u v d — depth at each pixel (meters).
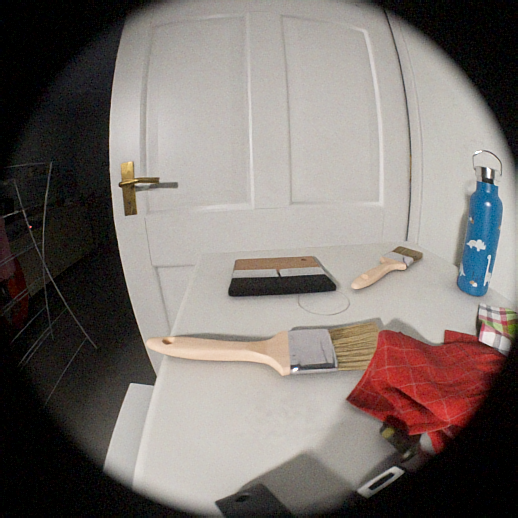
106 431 0.726
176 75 0.518
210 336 0.264
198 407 0.167
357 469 0.101
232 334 0.268
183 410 0.162
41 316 1.539
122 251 0.655
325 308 0.312
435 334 0.224
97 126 3.107
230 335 0.266
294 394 0.181
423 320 0.255
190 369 0.212
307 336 0.237
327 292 0.353
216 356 0.218
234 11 0.452
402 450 0.096
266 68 0.531
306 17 0.473
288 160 0.620
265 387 0.191
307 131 0.600
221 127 0.581
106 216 3.576
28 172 1.896
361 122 0.597
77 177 3.326
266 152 0.608
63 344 1.269
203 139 0.587
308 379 0.197
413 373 0.149
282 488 0.096
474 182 0.384
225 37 0.489
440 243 0.547
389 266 0.395
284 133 0.595
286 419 0.156
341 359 0.200
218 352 0.217
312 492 0.090
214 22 0.467
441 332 0.224
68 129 2.783
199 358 0.218
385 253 0.500
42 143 2.167
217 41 0.492
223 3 0.435
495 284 0.334
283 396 0.180
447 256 0.518
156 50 0.483
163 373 0.204
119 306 1.887
